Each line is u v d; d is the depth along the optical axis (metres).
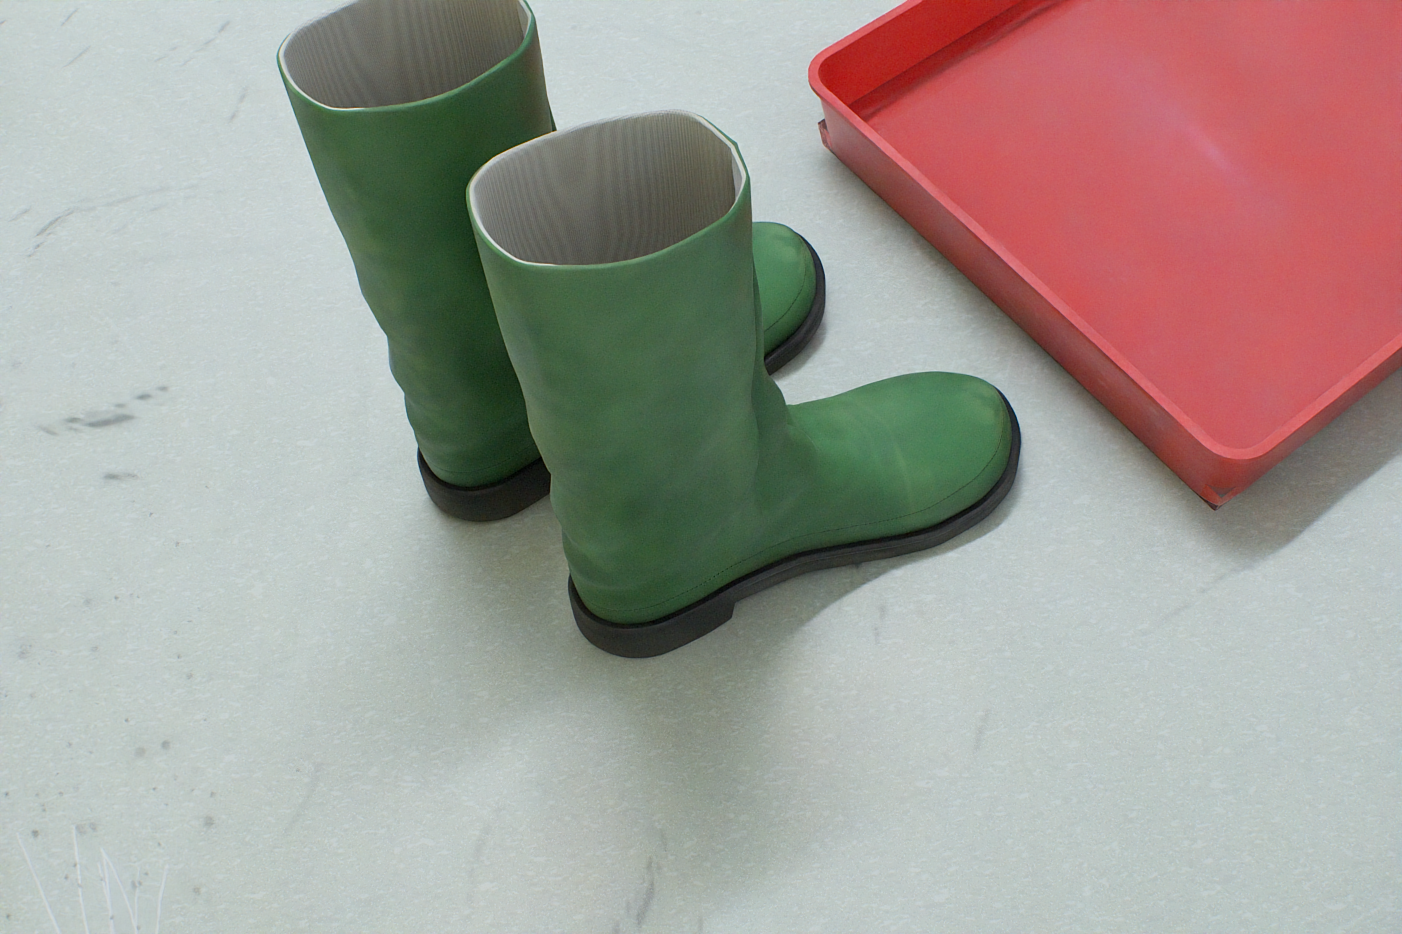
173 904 1.035
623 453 0.918
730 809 1.047
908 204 1.235
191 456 1.198
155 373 1.236
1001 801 1.039
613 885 1.027
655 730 1.076
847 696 1.080
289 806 1.064
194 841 1.055
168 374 1.235
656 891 1.024
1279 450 1.108
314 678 1.107
